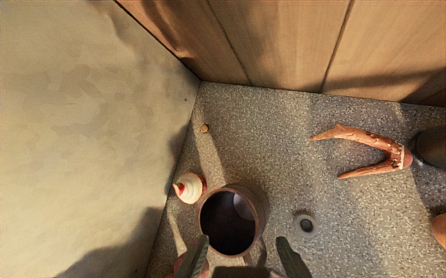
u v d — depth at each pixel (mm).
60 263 249
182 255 346
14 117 175
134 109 292
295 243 309
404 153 250
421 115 263
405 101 271
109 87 248
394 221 260
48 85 191
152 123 333
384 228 263
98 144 254
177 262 336
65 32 193
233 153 379
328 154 306
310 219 282
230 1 179
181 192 333
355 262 272
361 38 178
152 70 304
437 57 175
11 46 162
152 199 387
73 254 262
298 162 324
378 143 265
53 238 233
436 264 237
